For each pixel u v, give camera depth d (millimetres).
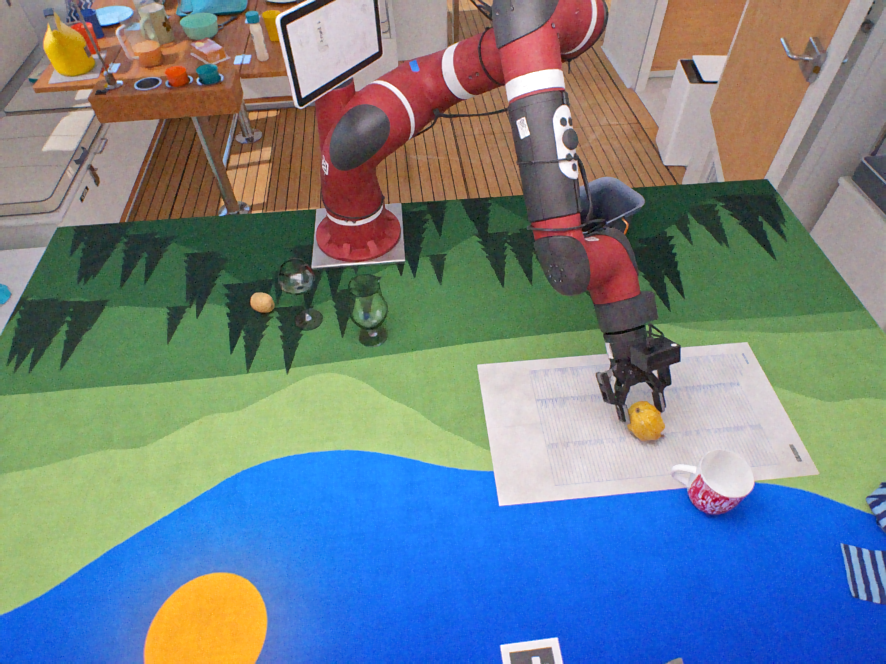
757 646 840
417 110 1160
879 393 1121
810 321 1242
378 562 924
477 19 4208
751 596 884
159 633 859
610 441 1059
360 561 925
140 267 1373
